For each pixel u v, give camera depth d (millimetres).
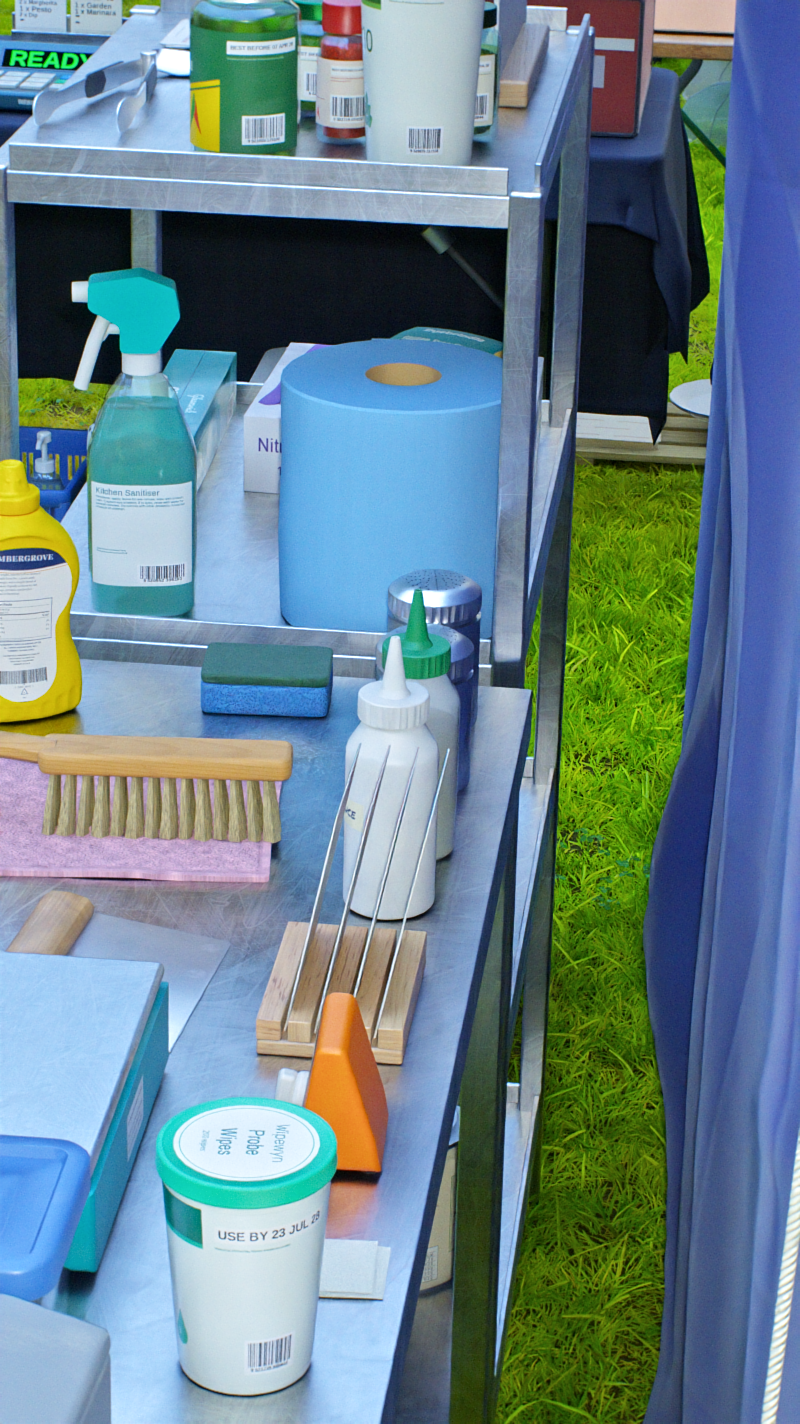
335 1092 1789
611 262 5239
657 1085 3580
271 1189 1559
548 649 3124
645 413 5350
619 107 4595
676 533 5247
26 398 5832
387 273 5263
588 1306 3174
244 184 2372
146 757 2168
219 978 2022
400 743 2058
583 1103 3551
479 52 2392
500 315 5284
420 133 2384
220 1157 1584
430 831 2090
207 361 3007
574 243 2967
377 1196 1792
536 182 2370
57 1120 1722
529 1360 3126
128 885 2139
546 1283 3250
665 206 4544
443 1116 1874
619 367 5323
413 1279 1732
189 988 2005
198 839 2190
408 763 2058
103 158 2377
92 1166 1685
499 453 2428
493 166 2437
